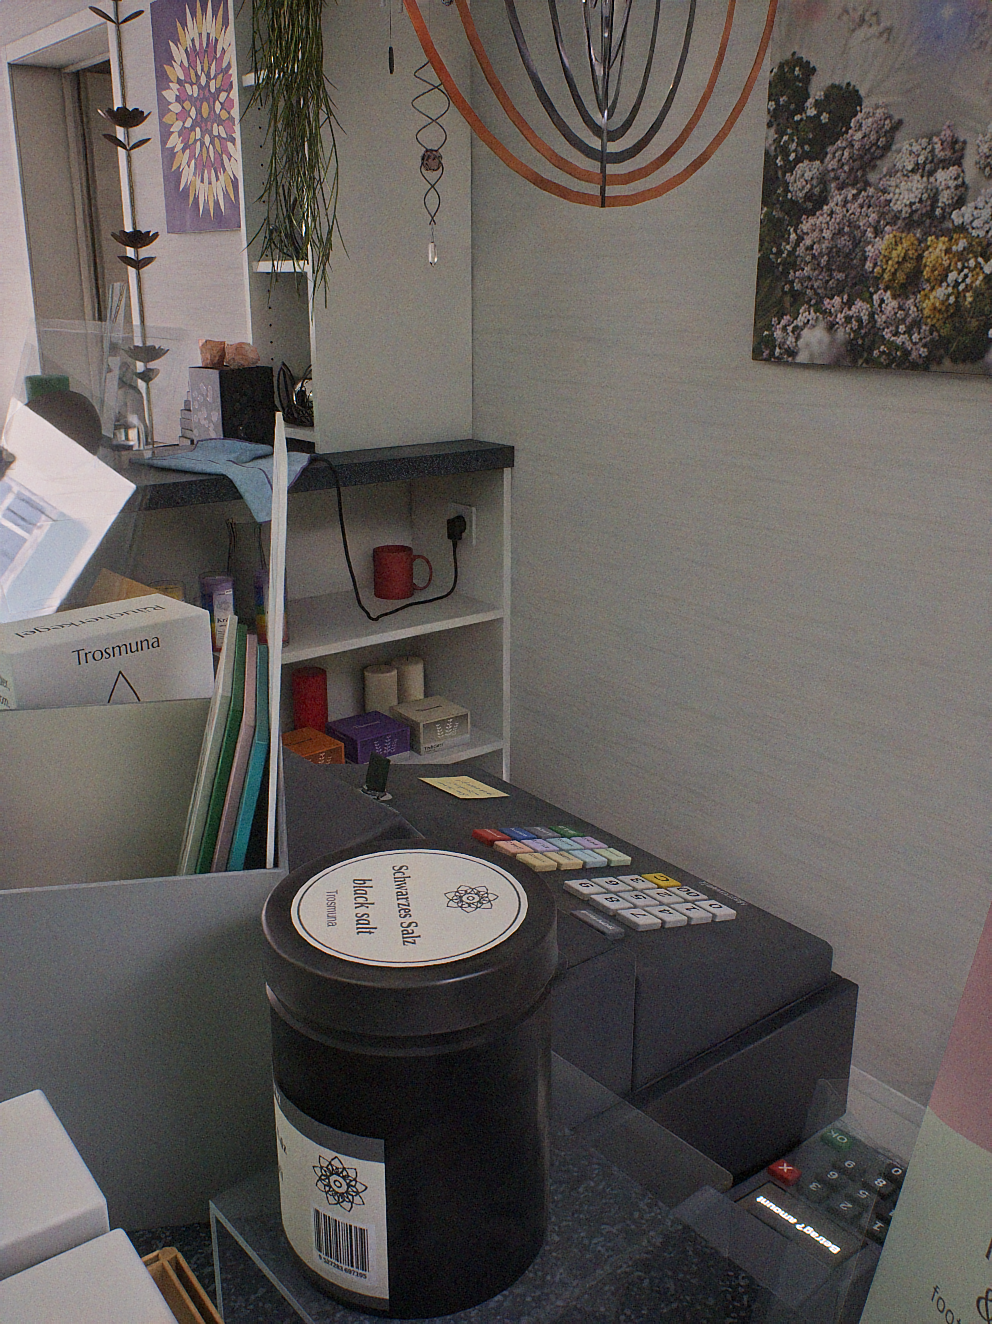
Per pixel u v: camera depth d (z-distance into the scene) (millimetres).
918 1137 307
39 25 3747
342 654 2565
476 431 2390
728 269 1829
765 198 1711
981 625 1608
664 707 2114
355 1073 277
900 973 1818
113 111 2137
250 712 398
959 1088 294
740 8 1726
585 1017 590
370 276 2172
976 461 1570
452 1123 281
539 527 2292
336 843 669
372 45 2070
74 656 547
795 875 1947
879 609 1729
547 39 2038
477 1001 273
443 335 2299
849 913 1874
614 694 2211
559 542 2254
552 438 2216
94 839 538
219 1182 406
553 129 2067
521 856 751
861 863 1838
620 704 2203
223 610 2055
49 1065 382
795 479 1803
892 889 1801
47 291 4229
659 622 2085
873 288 1602
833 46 1583
